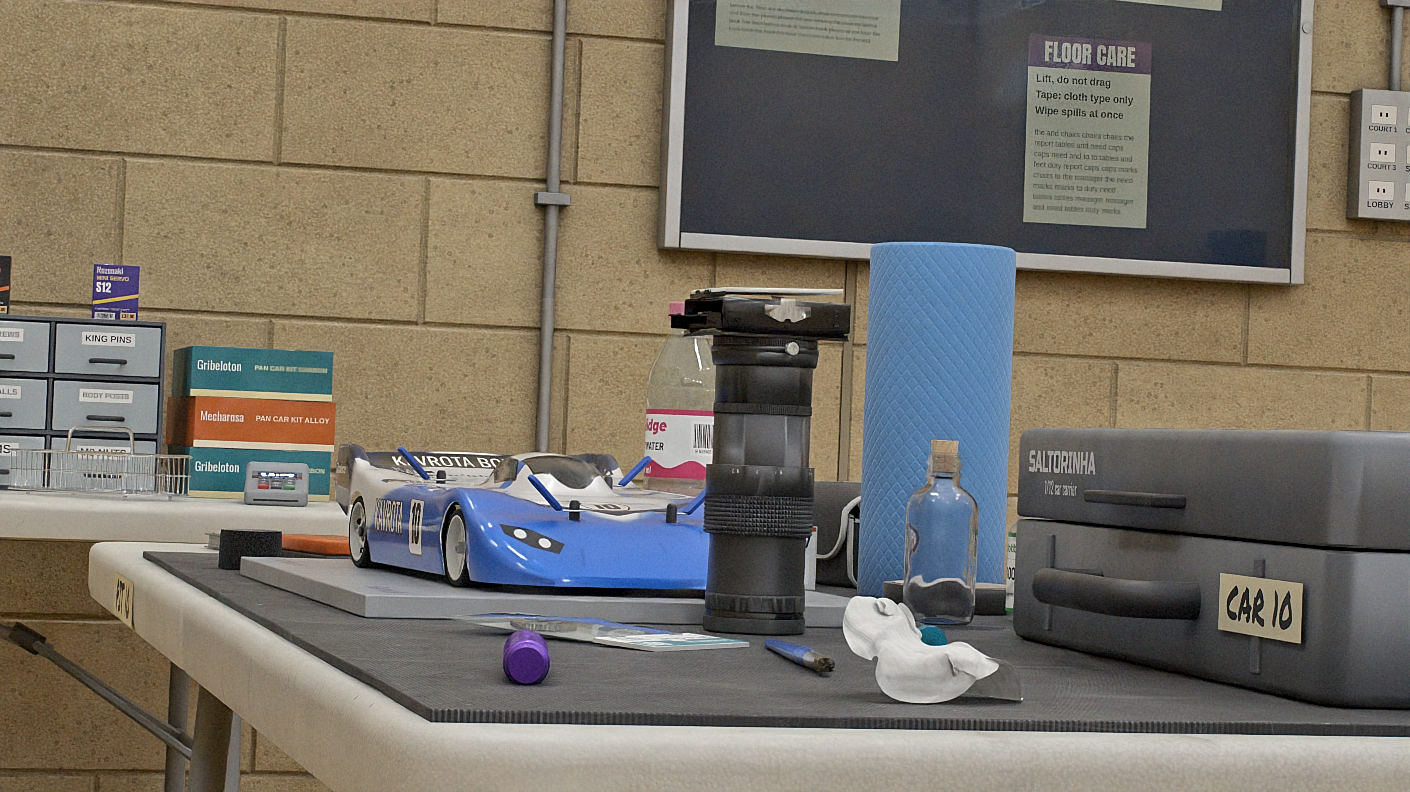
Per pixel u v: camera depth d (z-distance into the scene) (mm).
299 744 1244
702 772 1007
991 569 1911
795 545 1504
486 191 4522
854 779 1022
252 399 4037
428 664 1218
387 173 4487
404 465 1865
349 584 1595
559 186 4555
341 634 1376
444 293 4504
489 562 1571
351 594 1539
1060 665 1364
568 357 4557
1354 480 1181
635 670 1231
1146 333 4812
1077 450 1468
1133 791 1049
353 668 1186
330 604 1593
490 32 4528
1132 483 1393
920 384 1899
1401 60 4911
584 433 4561
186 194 4401
